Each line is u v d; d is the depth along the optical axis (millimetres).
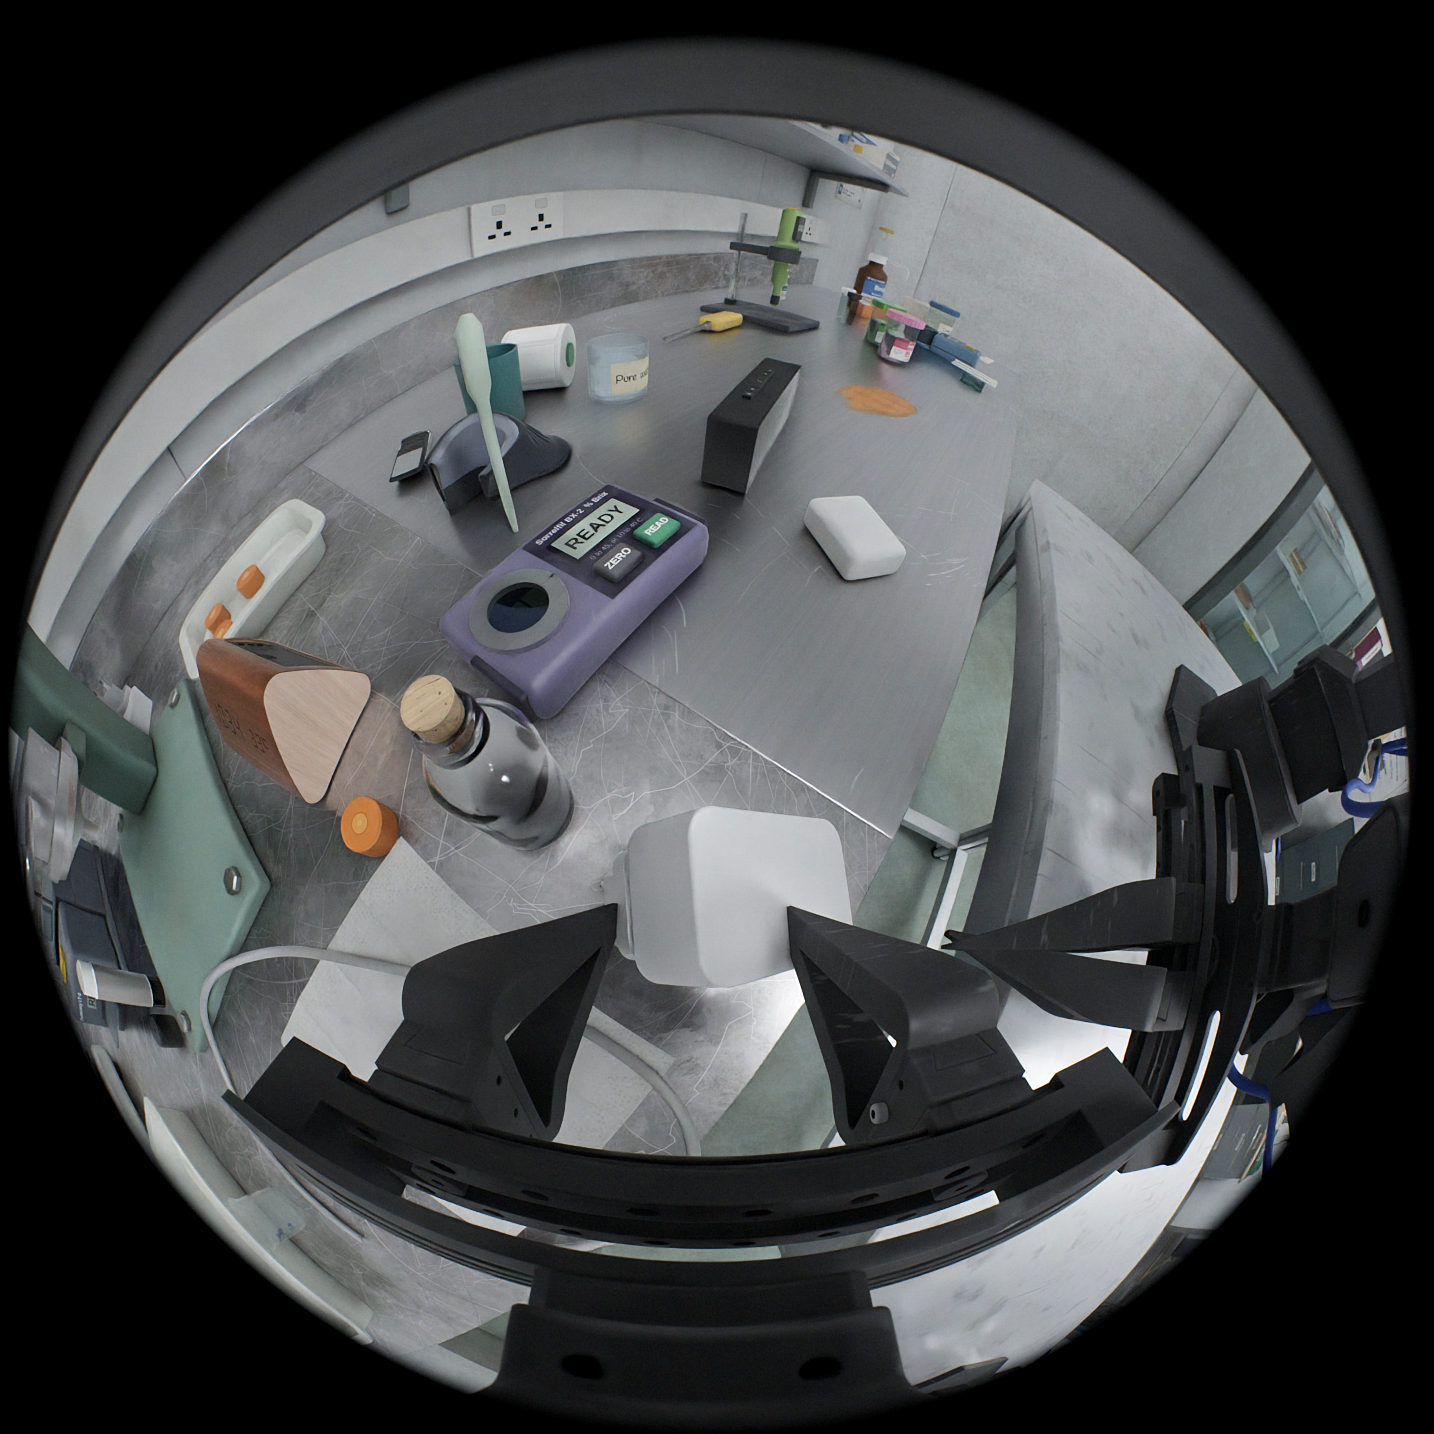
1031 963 95
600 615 190
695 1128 134
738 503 274
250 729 130
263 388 174
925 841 1131
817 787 201
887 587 258
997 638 1480
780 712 214
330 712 163
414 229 145
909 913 1047
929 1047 56
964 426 412
